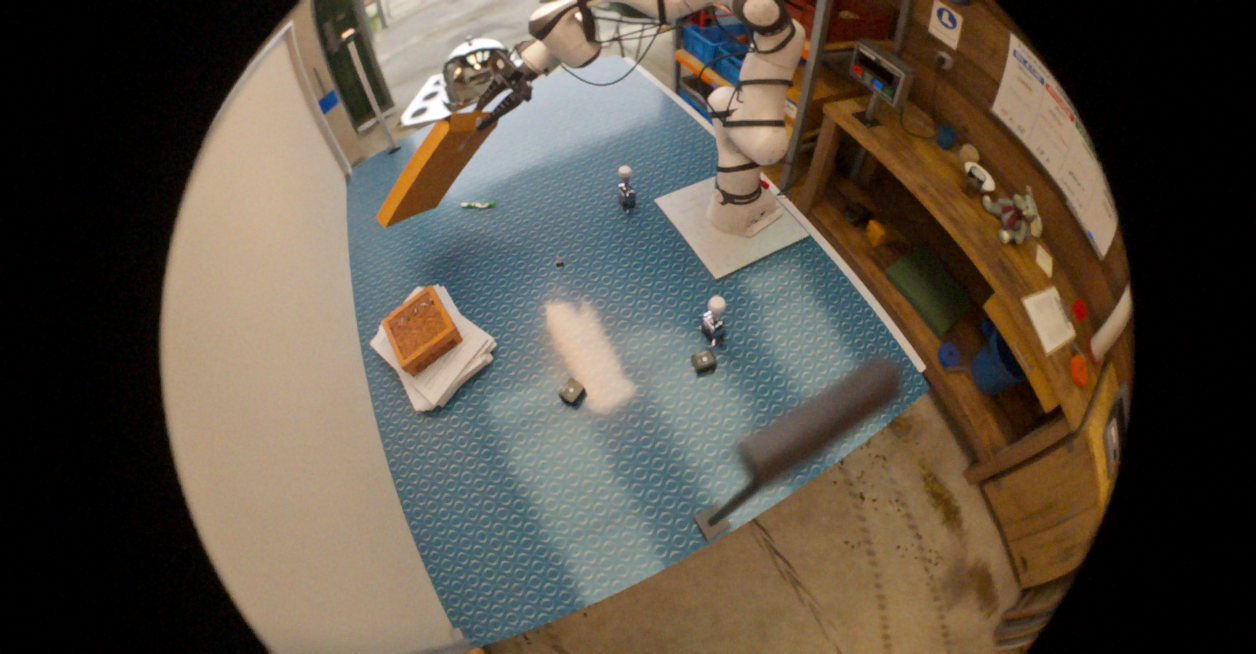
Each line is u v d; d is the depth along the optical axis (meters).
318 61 1.524
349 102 2.815
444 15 4.356
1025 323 1.113
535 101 1.617
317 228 1.068
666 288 1.188
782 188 2.065
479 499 0.956
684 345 1.114
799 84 1.732
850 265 2.019
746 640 1.483
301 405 0.689
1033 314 1.119
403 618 0.650
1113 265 0.823
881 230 1.925
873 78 1.341
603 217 1.306
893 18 1.401
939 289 1.805
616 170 1.397
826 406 0.270
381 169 1.502
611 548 0.907
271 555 0.382
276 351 0.656
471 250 1.274
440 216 1.348
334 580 0.515
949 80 1.357
